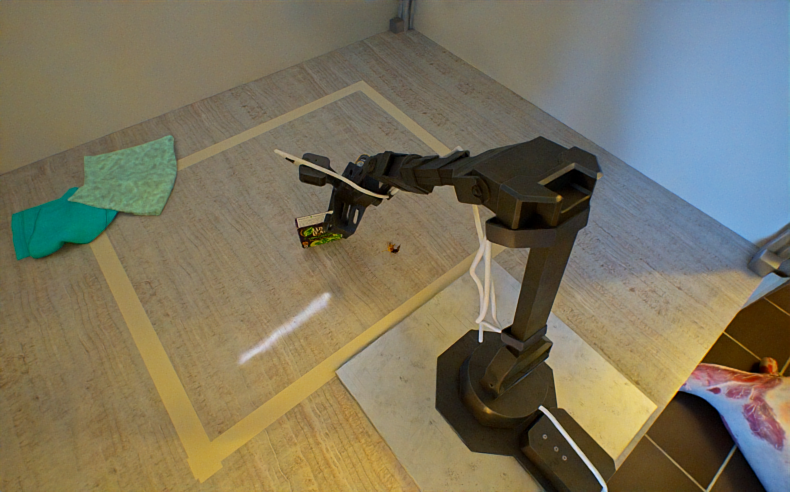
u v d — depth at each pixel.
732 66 0.736
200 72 1.029
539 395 0.569
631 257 0.833
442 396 0.633
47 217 0.820
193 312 0.723
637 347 0.718
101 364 0.664
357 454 0.601
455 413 0.619
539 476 0.574
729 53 0.729
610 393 0.655
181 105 1.055
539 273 0.375
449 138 1.029
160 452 0.593
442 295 0.748
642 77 0.866
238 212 0.861
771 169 0.771
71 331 0.694
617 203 0.920
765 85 0.713
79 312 0.715
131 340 0.689
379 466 0.593
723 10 0.705
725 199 0.864
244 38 1.043
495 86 1.171
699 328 0.745
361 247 0.821
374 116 1.069
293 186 0.911
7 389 0.635
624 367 0.696
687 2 0.738
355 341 0.704
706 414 1.356
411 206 0.890
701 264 0.830
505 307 0.739
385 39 1.300
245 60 1.085
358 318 0.729
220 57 1.036
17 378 0.645
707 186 0.879
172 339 0.693
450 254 0.819
